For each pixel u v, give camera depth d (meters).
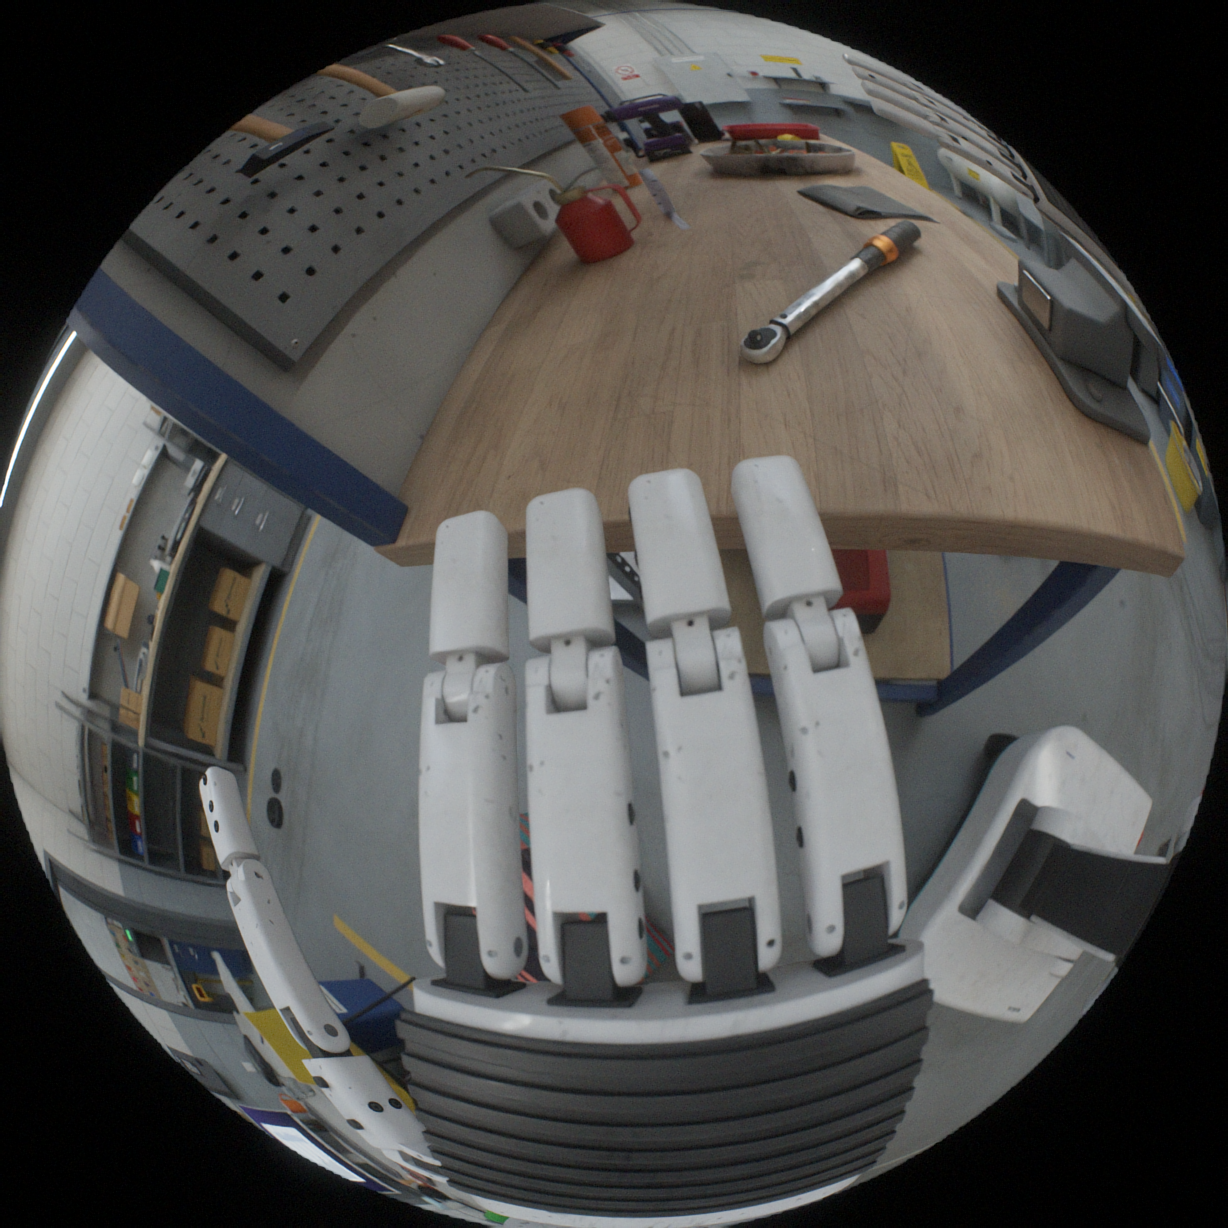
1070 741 0.367
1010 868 0.327
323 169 0.140
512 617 1.417
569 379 0.311
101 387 0.790
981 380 0.166
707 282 0.296
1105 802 0.267
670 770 0.059
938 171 1.128
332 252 0.208
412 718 1.469
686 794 0.057
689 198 0.407
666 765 0.060
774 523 0.071
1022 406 0.149
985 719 0.734
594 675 0.069
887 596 0.588
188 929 1.031
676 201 0.415
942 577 0.699
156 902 0.928
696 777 0.058
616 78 1.304
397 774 1.417
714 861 0.052
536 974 0.688
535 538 0.079
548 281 0.420
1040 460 0.138
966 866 0.417
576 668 0.070
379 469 0.334
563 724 0.065
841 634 0.063
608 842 0.056
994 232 0.981
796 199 0.317
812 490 0.198
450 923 0.055
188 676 2.123
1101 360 0.080
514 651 1.367
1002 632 0.378
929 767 0.771
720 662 0.064
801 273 0.257
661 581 0.071
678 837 0.055
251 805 1.914
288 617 2.251
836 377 0.213
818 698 0.059
